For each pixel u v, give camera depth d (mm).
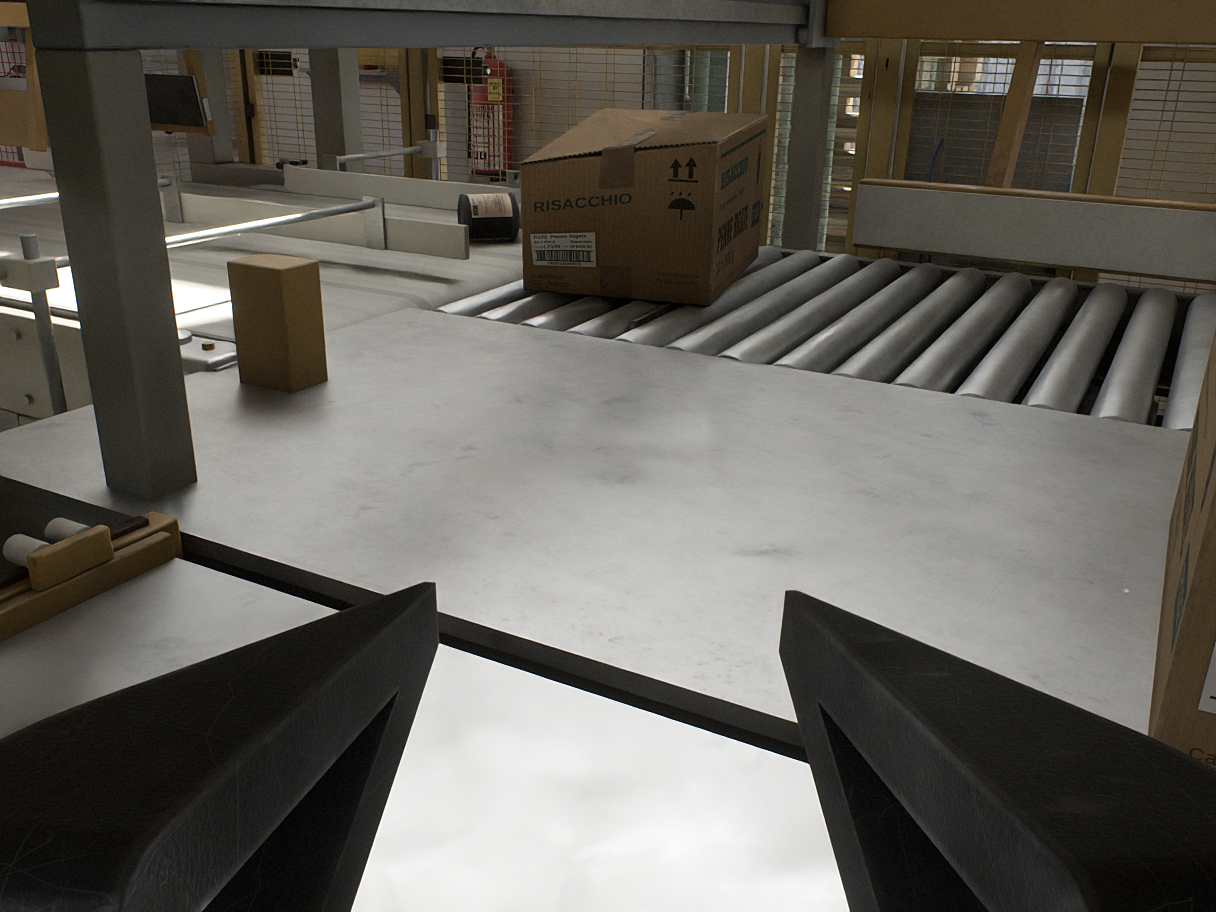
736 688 669
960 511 930
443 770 597
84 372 1521
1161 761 86
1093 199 1755
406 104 3107
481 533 871
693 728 637
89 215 844
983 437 1107
